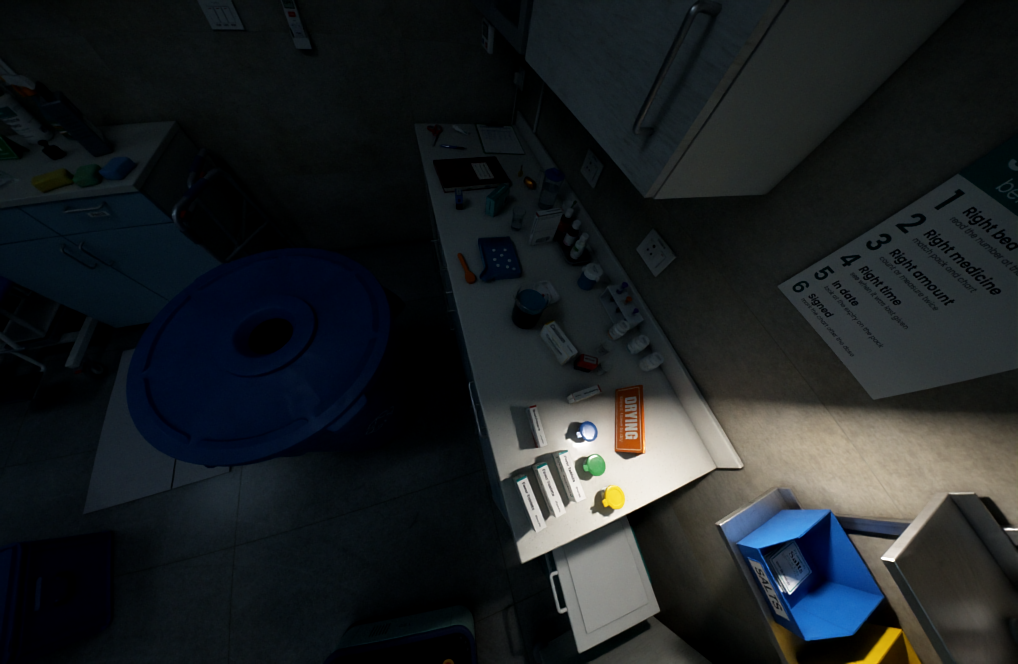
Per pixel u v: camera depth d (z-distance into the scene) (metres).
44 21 0.691
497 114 1.439
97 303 1.149
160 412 0.554
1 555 0.667
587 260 0.928
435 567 1.115
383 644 0.803
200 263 1.165
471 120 1.428
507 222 0.999
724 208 0.540
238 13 0.856
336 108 1.200
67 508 0.968
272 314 0.721
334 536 1.112
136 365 0.593
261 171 1.322
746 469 0.591
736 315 0.558
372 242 1.949
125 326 1.323
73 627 0.730
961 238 0.272
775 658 0.569
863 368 0.378
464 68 1.216
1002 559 0.254
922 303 0.311
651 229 0.733
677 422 0.694
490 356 0.710
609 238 0.911
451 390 1.525
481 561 1.150
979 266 0.263
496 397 0.657
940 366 0.303
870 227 0.349
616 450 0.627
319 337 0.707
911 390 0.332
